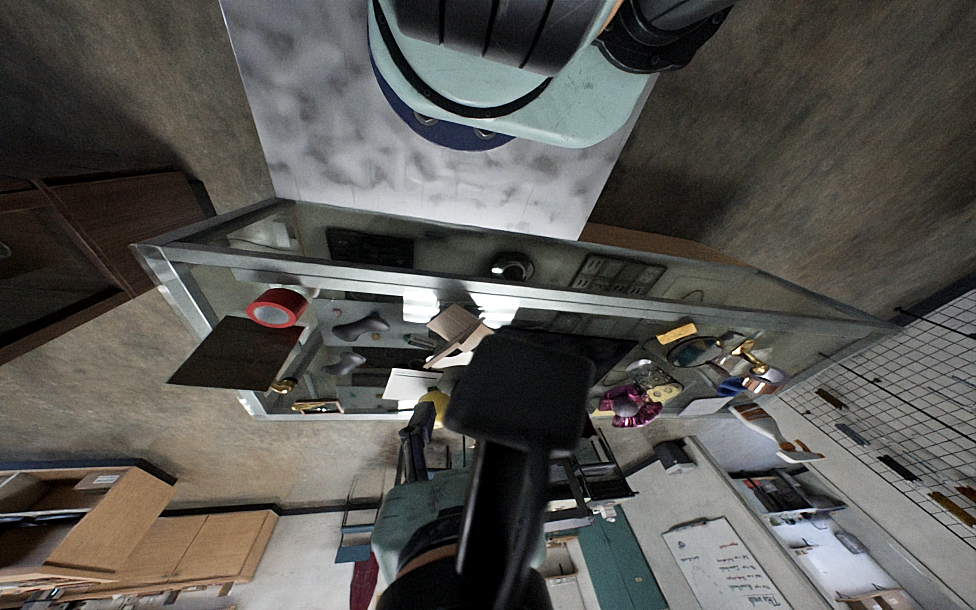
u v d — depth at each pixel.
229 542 3.381
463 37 0.100
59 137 0.895
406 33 0.104
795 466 6.080
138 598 3.162
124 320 1.424
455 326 0.486
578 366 0.055
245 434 2.400
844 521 5.564
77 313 0.699
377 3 0.157
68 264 0.732
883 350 2.241
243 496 3.520
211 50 0.798
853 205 1.416
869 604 4.328
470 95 0.171
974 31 0.962
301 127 0.323
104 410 1.941
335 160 0.350
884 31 0.935
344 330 0.484
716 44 0.911
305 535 3.907
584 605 3.845
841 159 1.236
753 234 1.477
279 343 0.429
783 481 6.290
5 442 2.085
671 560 3.756
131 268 0.813
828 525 5.580
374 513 4.283
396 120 0.328
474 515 0.061
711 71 0.960
